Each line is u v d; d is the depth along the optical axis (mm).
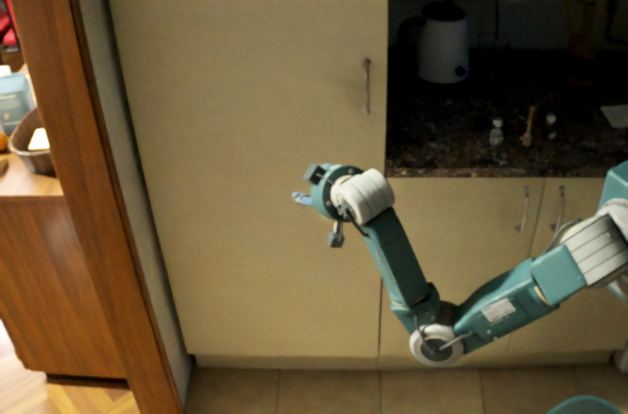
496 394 2237
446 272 1955
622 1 2020
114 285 1812
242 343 2188
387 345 2163
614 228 1093
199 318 2124
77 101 1460
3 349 2448
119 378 2313
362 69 1572
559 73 2022
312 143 1705
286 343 2177
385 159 1763
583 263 1087
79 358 2209
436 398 2242
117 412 2239
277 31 1522
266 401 2265
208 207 1845
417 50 1935
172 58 1573
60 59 1396
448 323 1255
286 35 1528
